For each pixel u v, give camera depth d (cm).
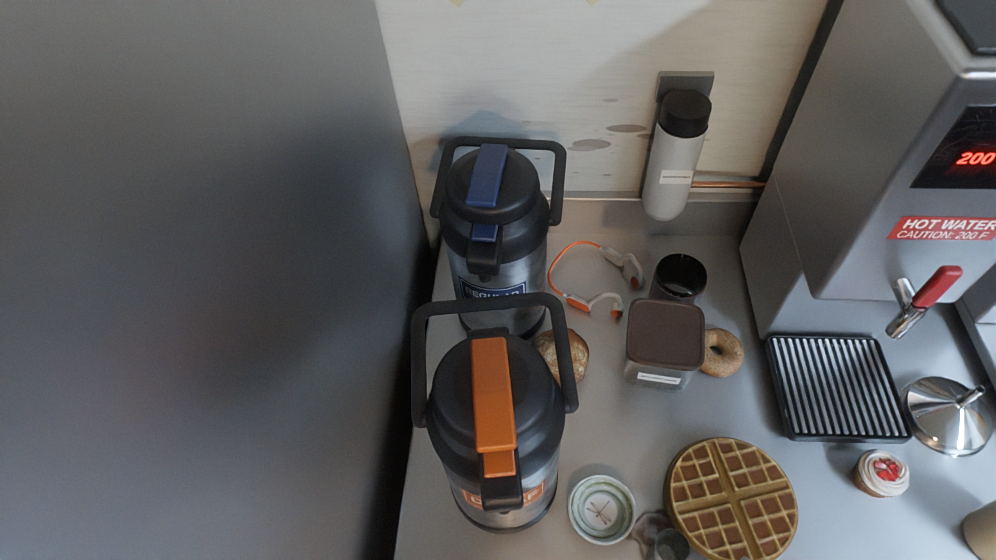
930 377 93.6
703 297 107.1
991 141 56.9
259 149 48.4
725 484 83.9
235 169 44.7
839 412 89.3
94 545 30.8
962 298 101.0
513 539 83.8
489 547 83.3
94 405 30.7
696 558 81.4
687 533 79.8
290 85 54.1
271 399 51.4
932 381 92.6
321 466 63.4
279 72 51.8
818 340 96.9
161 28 35.6
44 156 27.3
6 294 25.5
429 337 104.2
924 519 83.1
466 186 78.7
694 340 90.3
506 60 89.3
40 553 27.4
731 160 102.8
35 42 26.7
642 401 95.6
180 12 37.4
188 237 38.8
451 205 79.9
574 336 97.3
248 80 46.3
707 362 96.5
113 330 32.0
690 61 87.7
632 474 88.7
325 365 64.3
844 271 74.7
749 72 88.7
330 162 64.8
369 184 79.6
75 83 29.1
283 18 52.3
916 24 58.0
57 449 28.3
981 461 87.6
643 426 93.1
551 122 98.3
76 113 29.2
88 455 30.3
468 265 77.8
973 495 84.8
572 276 111.0
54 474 28.1
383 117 85.9
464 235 81.6
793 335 98.1
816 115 79.6
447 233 83.7
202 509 40.8
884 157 63.3
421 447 92.4
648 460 89.8
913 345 99.7
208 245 41.2
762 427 92.2
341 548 70.2
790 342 96.8
